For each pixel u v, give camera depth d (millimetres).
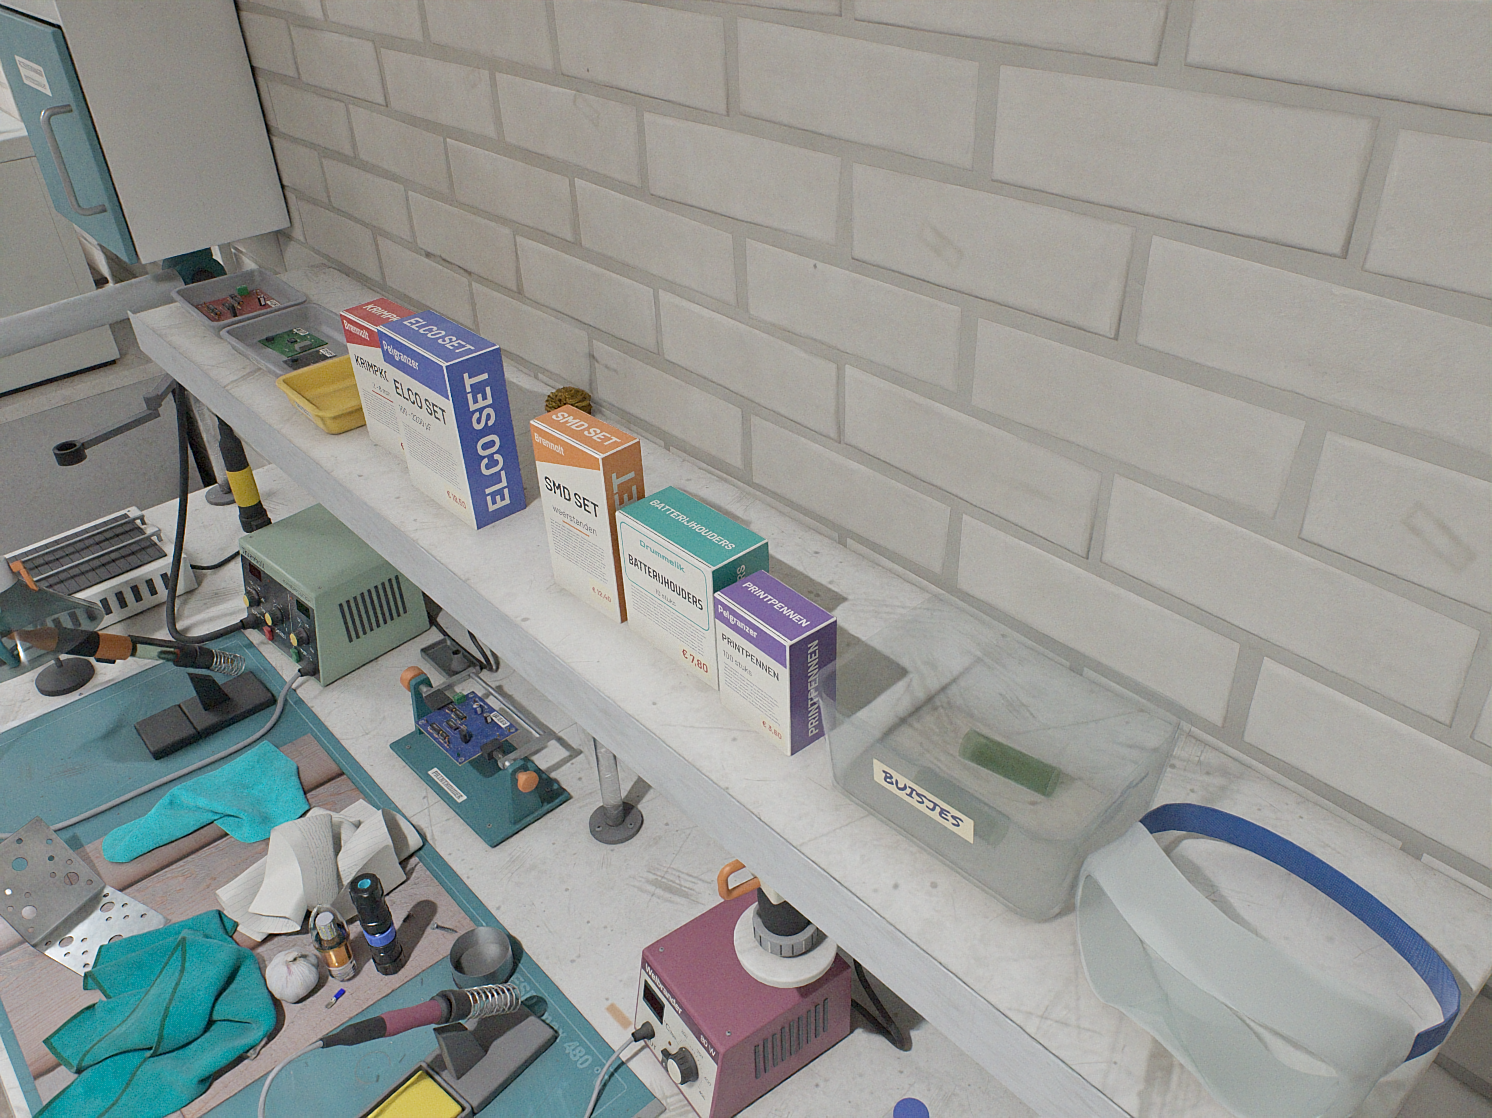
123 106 1374
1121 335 659
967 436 778
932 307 758
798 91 770
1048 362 705
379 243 1383
